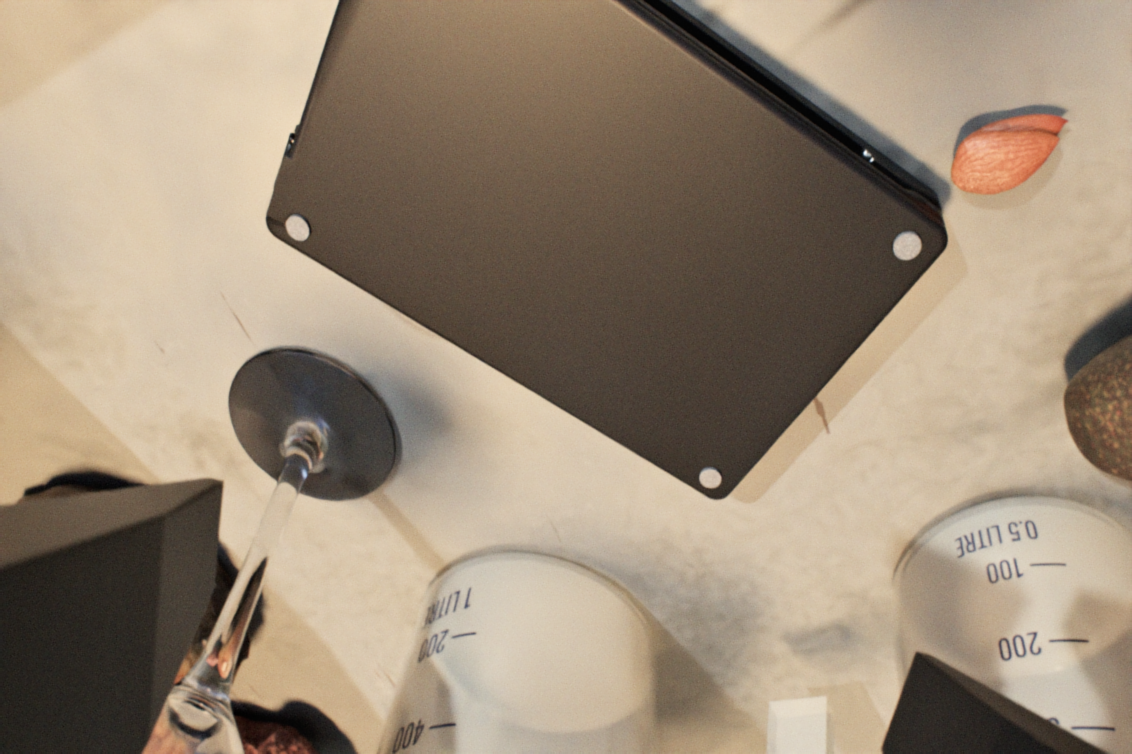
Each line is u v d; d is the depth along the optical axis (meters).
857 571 0.317
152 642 0.074
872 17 0.215
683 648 0.354
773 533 0.313
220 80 0.249
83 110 0.261
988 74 0.218
